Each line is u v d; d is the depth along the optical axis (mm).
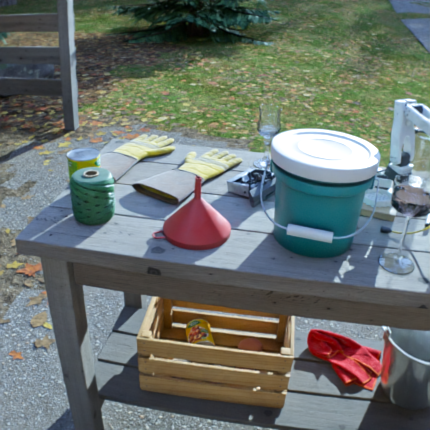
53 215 1078
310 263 955
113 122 4060
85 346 1184
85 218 1034
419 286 896
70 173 1122
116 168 1254
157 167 1321
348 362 1458
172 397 1345
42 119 4111
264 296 1001
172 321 1590
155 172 1293
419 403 1282
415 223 1110
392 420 1280
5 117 4152
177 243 985
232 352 1230
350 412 1309
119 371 1420
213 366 1272
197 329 1473
